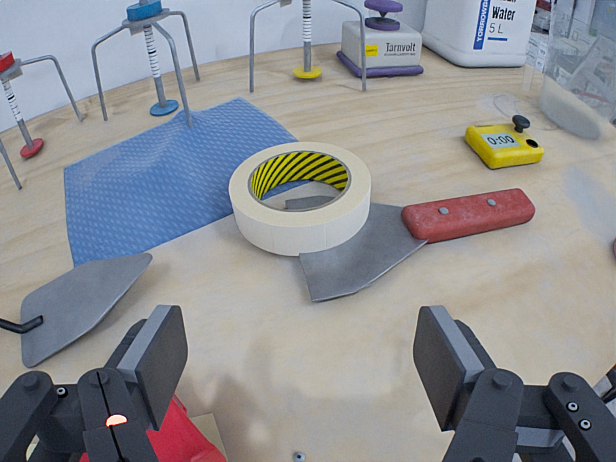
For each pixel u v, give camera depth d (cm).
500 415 6.4
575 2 321.4
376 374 22.7
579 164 38.4
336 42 62.0
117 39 48.1
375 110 44.5
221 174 36.1
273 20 55.8
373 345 24.1
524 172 36.7
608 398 78.3
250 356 23.7
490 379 7.5
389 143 39.6
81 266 26.4
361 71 49.4
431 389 10.0
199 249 29.9
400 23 50.6
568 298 25.6
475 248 29.6
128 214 32.6
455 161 37.6
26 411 5.7
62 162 39.4
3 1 33.7
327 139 40.0
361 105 45.3
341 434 20.1
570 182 35.6
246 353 23.8
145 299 26.6
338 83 49.7
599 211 32.4
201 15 50.9
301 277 28.0
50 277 27.7
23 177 37.9
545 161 38.3
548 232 30.6
